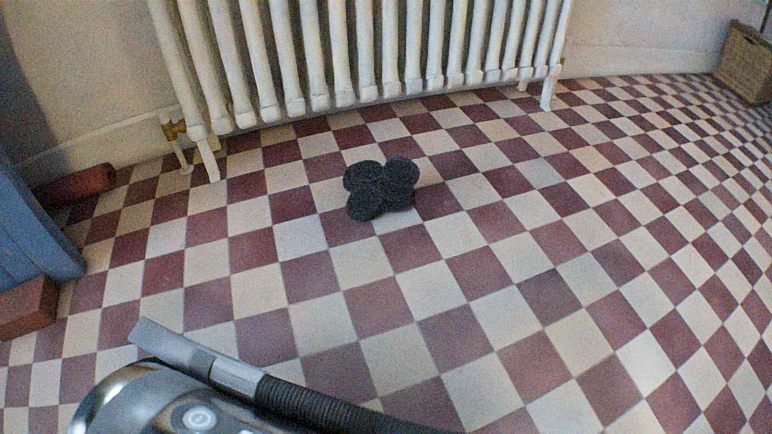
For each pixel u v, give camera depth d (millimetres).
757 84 1219
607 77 1296
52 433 359
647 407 431
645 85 1282
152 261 639
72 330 510
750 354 452
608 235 689
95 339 505
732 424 368
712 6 1210
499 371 501
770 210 742
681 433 387
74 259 566
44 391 410
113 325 531
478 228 707
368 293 604
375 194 722
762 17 1410
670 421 406
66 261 551
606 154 898
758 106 1355
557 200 765
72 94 669
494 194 777
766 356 438
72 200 740
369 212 697
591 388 469
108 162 787
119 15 609
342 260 653
